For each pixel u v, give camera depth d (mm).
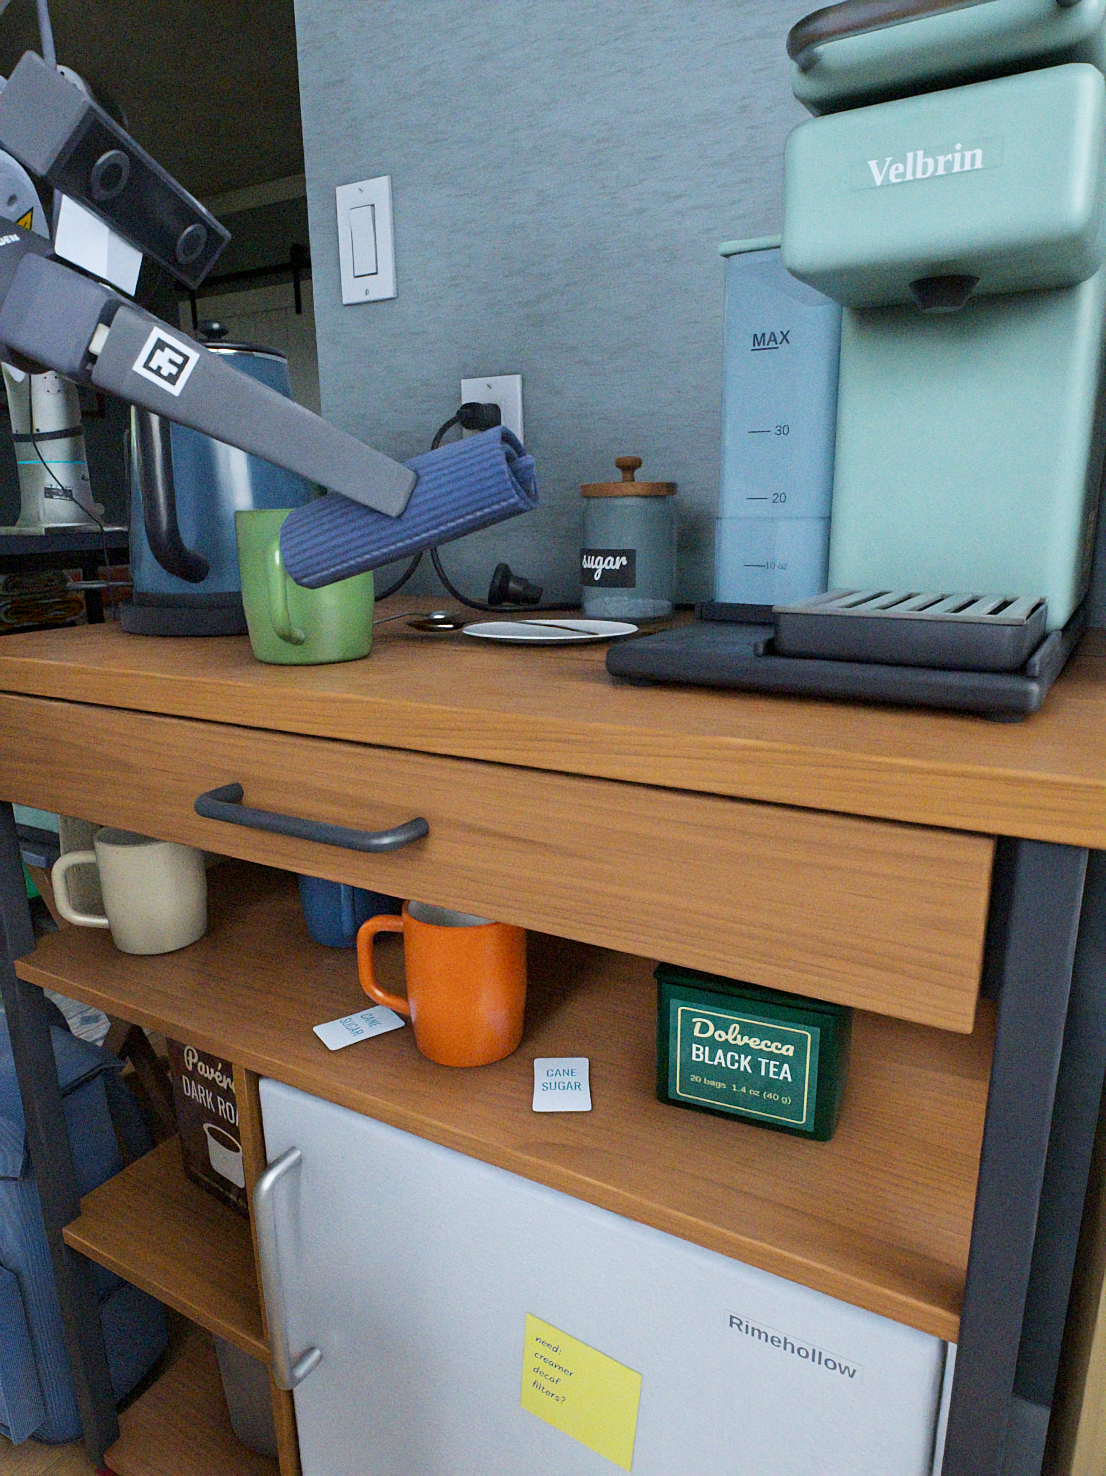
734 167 790
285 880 921
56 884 763
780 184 776
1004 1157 390
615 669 512
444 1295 601
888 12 357
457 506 347
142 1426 922
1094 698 469
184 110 4044
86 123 308
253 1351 719
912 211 398
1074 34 359
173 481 668
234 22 3305
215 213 5266
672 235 829
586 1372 552
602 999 694
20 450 1810
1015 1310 402
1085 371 470
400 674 562
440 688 518
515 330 924
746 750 400
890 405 517
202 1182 874
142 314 321
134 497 747
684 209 818
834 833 396
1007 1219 395
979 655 418
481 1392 604
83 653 662
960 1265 448
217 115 4105
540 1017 671
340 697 509
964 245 394
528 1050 631
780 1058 532
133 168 340
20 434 1792
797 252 426
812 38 375
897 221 402
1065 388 473
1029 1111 380
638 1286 517
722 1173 513
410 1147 585
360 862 539
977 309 485
